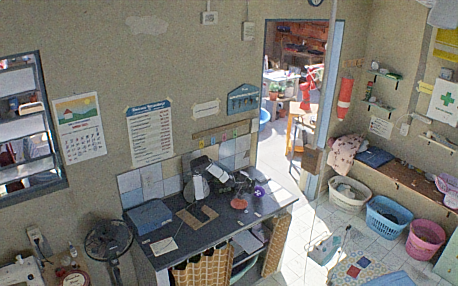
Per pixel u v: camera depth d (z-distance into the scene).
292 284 2.576
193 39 1.857
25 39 1.282
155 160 2.043
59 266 1.735
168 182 2.184
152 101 1.861
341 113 3.088
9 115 5.293
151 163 2.033
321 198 3.692
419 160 2.898
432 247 2.603
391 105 3.015
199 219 2.008
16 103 4.975
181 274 1.775
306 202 3.619
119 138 1.821
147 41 1.683
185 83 1.953
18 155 4.330
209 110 2.154
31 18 1.261
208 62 1.993
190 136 2.150
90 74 1.560
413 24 2.574
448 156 2.627
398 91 2.907
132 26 1.591
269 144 4.904
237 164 2.553
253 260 2.515
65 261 1.724
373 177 3.424
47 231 1.740
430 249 2.623
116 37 1.565
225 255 1.975
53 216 1.731
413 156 2.945
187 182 2.296
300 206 3.551
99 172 1.822
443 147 2.448
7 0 1.157
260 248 2.354
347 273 1.643
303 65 8.093
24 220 1.618
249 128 2.464
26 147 1.780
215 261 1.985
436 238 2.805
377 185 3.402
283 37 8.325
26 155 1.780
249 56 2.178
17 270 1.385
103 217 1.964
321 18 2.478
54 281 1.629
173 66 1.851
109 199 1.941
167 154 2.084
